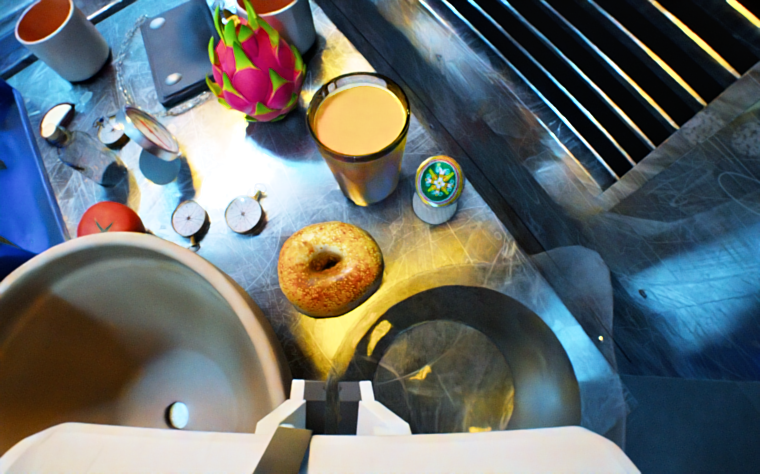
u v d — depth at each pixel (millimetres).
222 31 338
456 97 406
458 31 305
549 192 348
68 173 445
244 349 311
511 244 382
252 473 101
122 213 370
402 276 380
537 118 276
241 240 402
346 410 162
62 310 308
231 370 343
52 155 455
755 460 1023
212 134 444
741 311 224
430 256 384
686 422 1075
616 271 320
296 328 371
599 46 211
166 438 117
